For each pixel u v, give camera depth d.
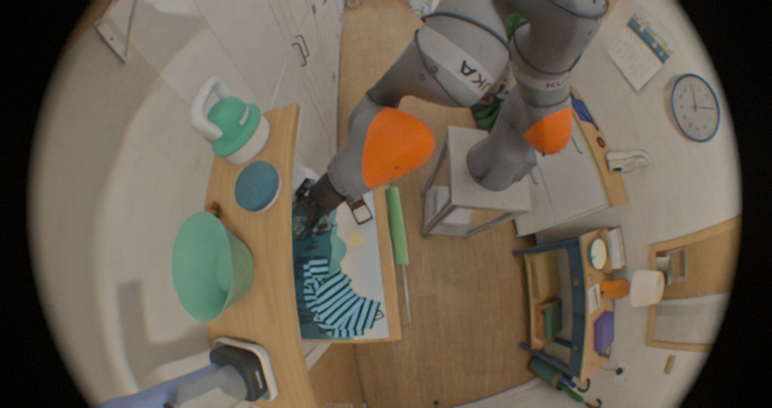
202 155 0.319
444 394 1.160
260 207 0.276
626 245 0.564
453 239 1.555
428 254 1.532
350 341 0.572
